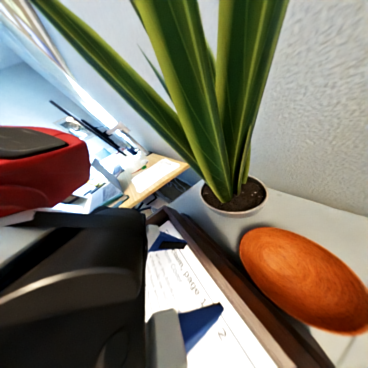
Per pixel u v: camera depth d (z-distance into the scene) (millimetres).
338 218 173
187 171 771
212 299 110
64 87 1283
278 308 117
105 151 2695
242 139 73
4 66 1542
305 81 100
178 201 358
